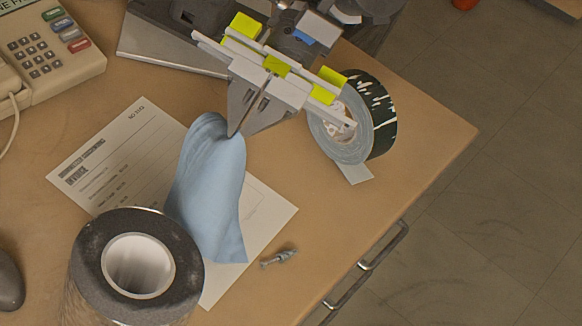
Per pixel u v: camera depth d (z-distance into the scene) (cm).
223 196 88.2
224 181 87.7
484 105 223.0
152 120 114.3
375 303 181.0
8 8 120.2
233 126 86.6
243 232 103.4
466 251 191.7
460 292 184.4
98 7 128.8
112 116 114.4
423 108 120.0
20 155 108.8
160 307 80.5
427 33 240.3
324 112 83.9
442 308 181.4
